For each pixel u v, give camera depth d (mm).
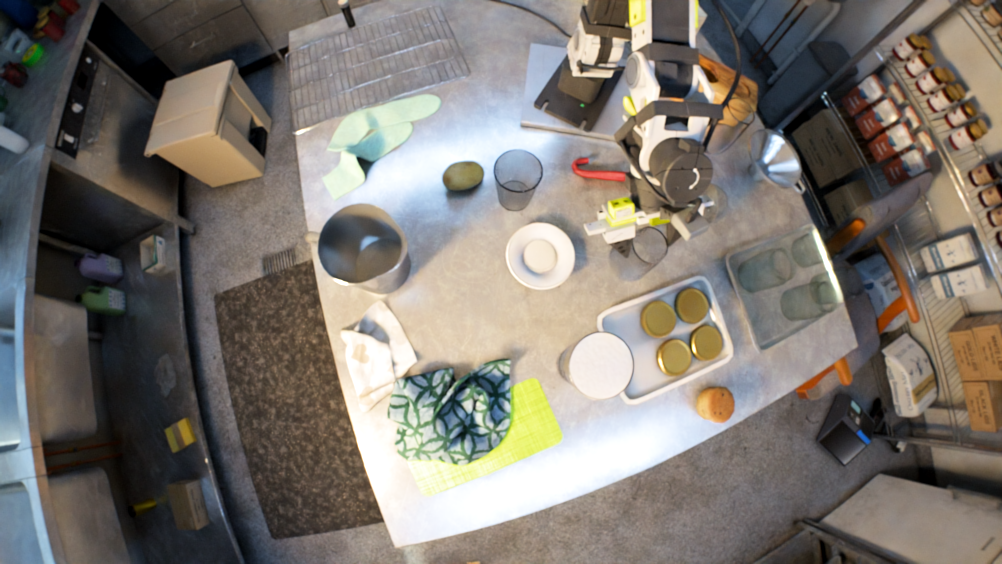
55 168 820
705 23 1941
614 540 1310
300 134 713
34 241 697
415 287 639
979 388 836
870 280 1318
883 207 672
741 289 633
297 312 1528
